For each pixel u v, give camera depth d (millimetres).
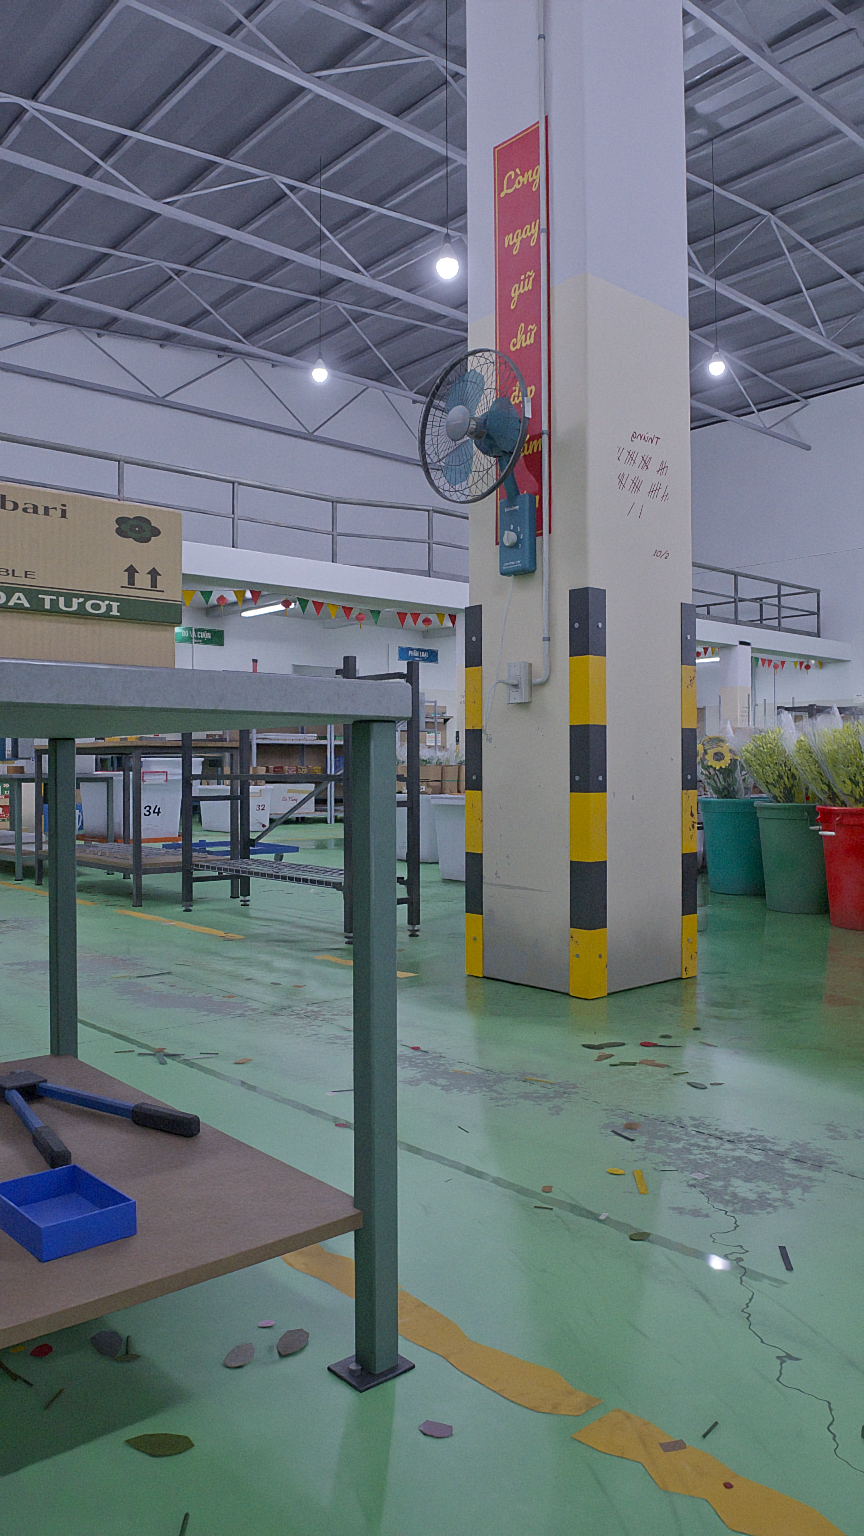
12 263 15581
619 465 3101
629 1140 1864
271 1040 2567
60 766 1762
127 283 16588
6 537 892
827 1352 1165
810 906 4738
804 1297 1292
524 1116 1999
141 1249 1041
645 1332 1217
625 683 3114
